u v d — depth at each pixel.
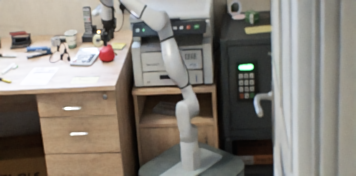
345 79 1.470
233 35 3.832
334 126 1.530
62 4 4.324
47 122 3.789
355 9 1.415
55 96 3.726
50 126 3.795
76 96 3.705
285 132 1.993
